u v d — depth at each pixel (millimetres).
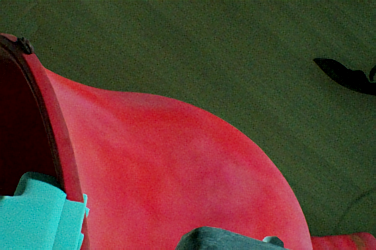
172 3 376
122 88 373
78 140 145
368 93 400
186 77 382
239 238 74
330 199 411
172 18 377
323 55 402
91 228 137
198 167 161
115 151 152
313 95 402
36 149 208
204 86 385
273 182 173
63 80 164
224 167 165
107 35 368
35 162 210
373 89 400
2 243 114
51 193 132
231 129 180
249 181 167
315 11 399
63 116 142
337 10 402
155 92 378
